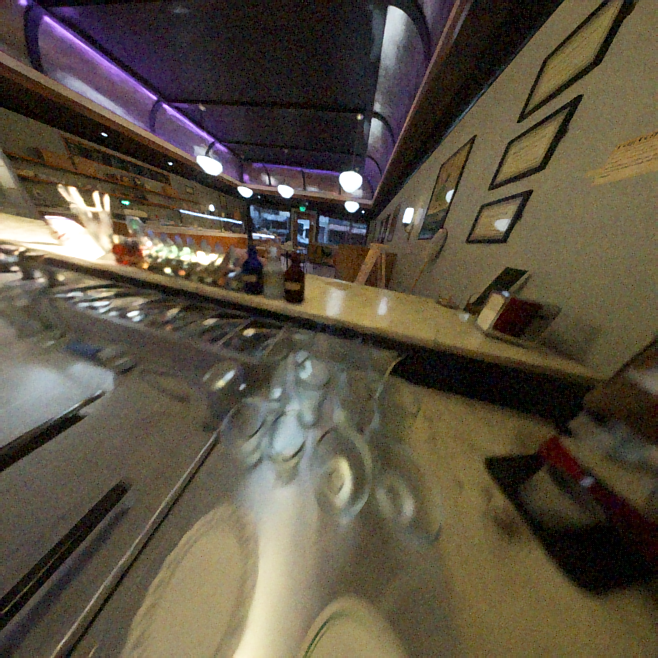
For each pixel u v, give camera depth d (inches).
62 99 82.95
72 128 109.88
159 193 163.54
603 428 7.77
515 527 9.56
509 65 34.07
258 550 7.15
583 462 8.22
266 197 248.14
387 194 142.58
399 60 63.81
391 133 96.54
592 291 17.33
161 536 7.11
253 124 124.77
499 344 18.41
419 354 31.57
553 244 21.58
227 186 215.98
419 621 6.27
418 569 7.38
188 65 83.79
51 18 68.37
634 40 16.95
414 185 86.84
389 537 8.13
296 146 146.56
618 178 16.68
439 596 6.82
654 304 13.55
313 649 5.25
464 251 39.29
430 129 61.23
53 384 11.40
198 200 213.50
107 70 90.90
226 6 56.80
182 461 8.96
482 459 12.85
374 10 51.46
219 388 10.62
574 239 19.51
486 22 31.39
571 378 15.49
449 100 48.61
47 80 78.22
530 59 29.27
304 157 164.89
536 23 28.15
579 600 7.55
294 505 8.66
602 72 19.18
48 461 8.03
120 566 5.98
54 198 110.30
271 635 5.65
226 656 5.25
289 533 7.79
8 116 91.05
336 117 103.74
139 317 15.88
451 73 41.39
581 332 17.65
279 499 8.77
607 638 6.77
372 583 6.89
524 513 10.02
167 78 93.96
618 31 18.28
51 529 6.37
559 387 18.66
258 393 14.42
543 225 23.15
